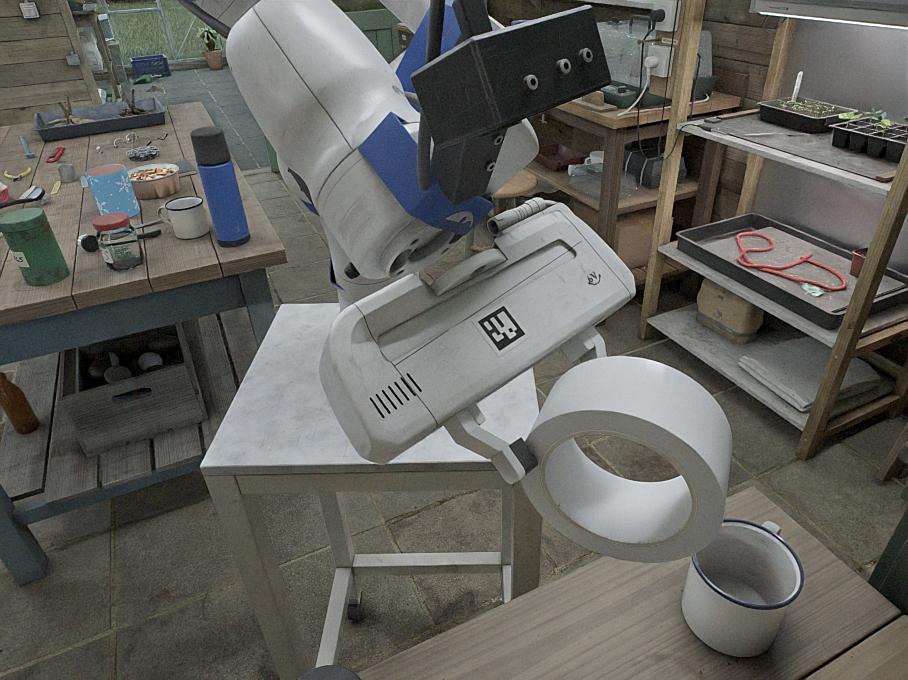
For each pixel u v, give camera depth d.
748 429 2.042
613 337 2.525
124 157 2.112
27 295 1.297
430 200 0.318
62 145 2.266
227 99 6.515
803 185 2.166
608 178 2.254
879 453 1.931
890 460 1.782
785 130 1.899
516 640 0.550
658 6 1.907
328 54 0.343
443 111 0.246
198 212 1.496
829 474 1.866
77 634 1.513
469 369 0.322
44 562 1.664
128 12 7.569
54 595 1.605
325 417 0.811
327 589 1.594
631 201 2.423
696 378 2.279
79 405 1.605
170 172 1.790
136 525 1.790
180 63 8.056
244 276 1.490
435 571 1.414
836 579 0.590
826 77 1.990
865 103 1.902
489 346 0.332
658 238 2.245
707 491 0.299
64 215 1.675
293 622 0.969
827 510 1.753
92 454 1.686
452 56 0.228
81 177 1.938
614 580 0.597
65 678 1.423
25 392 1.943
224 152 1.366
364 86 0.345
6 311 1.255
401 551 1.685
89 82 3.741
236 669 1.427
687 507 0.326
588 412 0.303
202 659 1.449
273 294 2.925
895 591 0.598
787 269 1.978
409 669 0.531
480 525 1.750
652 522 0.345
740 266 1.977
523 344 0.339
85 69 3.701
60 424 1.807
